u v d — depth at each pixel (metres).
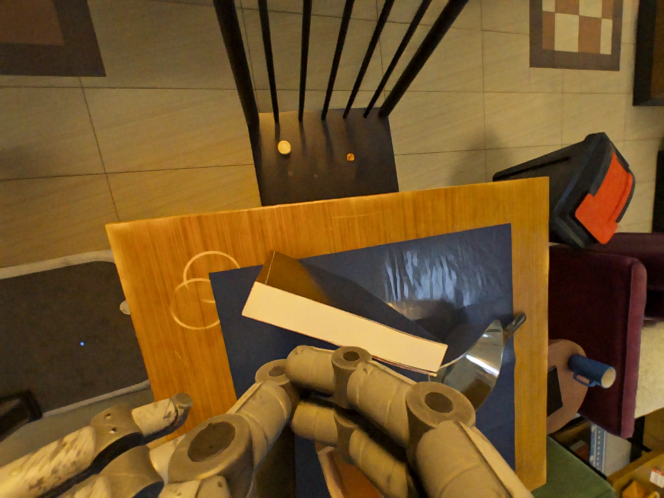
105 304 0.677
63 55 0.784
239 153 0.958
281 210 0.321
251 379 0.336
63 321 0.656
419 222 0.380
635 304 0.806
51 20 0.766
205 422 0.069
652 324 0.966
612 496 0.903
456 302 0.417
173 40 0.857
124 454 0.081
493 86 1.238
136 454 0.082
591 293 0.901
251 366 0.334
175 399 0.109
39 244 0.825
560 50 1.327
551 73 1.329
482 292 0.431
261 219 0.315
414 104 1.133
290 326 0.127
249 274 0.319
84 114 0.816
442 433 0.051
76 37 0.787
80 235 0.852
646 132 1.601
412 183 1.180
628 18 1.434
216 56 0.898
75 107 0.807
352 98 0.533
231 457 0.058
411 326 0.176
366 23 1.030
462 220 0.402
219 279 0.309
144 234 0.282
